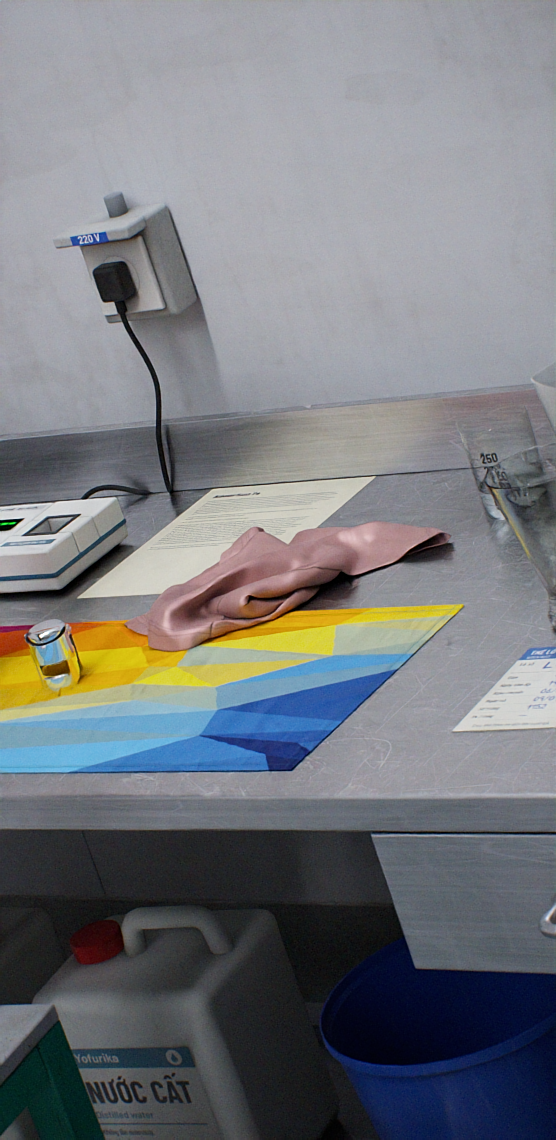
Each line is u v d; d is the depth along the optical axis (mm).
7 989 3474
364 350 3304
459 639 2780
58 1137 2760
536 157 3081
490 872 2509
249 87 3230
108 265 3343
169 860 3821
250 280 3344
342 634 2876
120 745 2799
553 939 2505
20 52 3372
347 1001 3174
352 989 3185
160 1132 3324
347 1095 3488
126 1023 3278
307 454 3297
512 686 2645
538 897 2493
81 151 3389
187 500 3381
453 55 3079
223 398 3439
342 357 3324
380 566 3005
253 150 3264
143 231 3329
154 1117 3318
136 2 3258
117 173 3376
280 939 3362
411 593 2920
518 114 3070
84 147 3384
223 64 3234
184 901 3830
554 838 2456
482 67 3067
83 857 3902
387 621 2871
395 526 3053
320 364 3345
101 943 3348
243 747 2707
